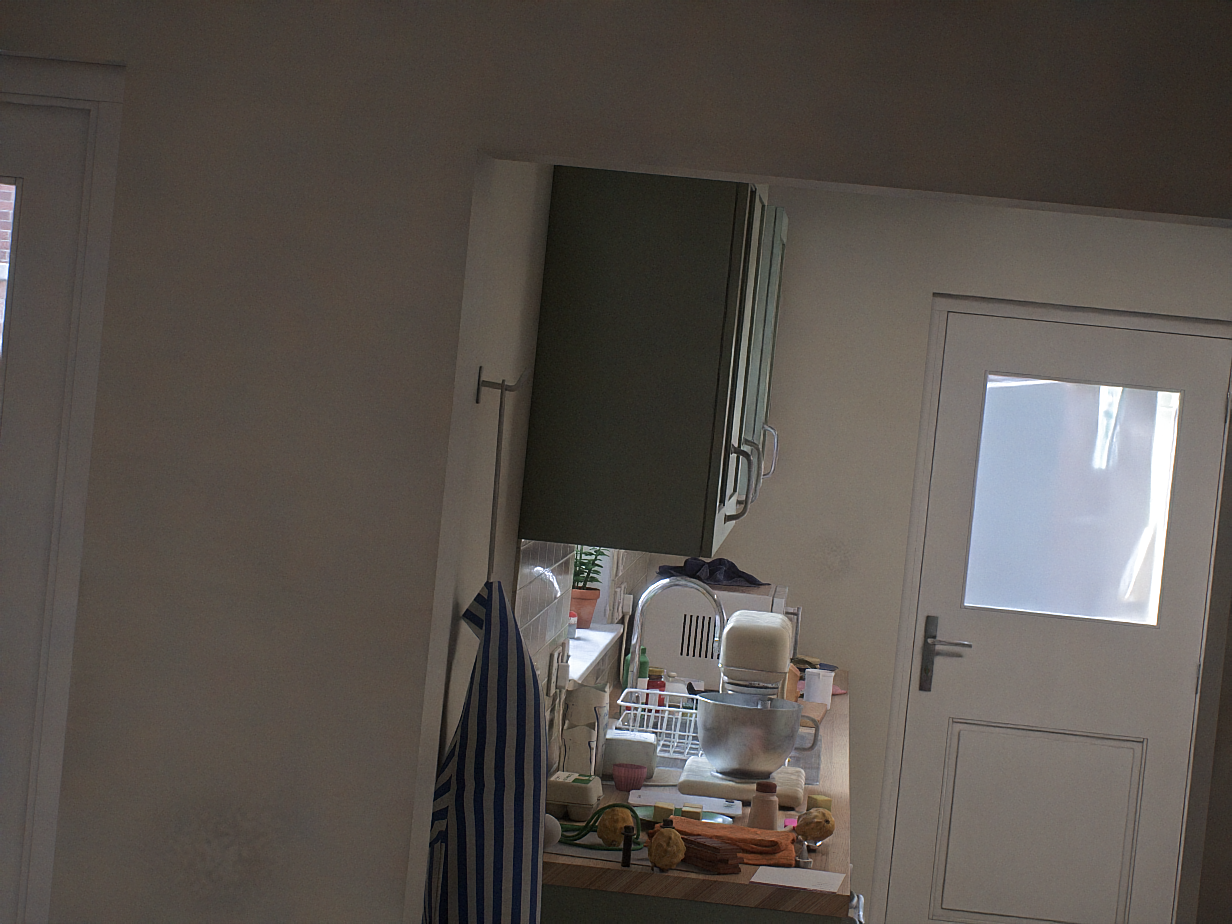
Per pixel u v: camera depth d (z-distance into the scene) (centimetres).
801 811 585.1
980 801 866.4
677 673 767.3
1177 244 850.3
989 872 866.9
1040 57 377.4
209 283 386.8
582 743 567.1
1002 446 864.0
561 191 498.1
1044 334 860.1
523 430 493.5
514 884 426.5
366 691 386.9
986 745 865.8
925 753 866.8
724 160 381.0
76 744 390.2
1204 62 375.8
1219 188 376.2
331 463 386.3
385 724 386.9
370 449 385.8
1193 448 857.8
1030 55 377.5
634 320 497.8
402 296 384.9
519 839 427.1
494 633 426.4
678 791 595.4
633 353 498.0
